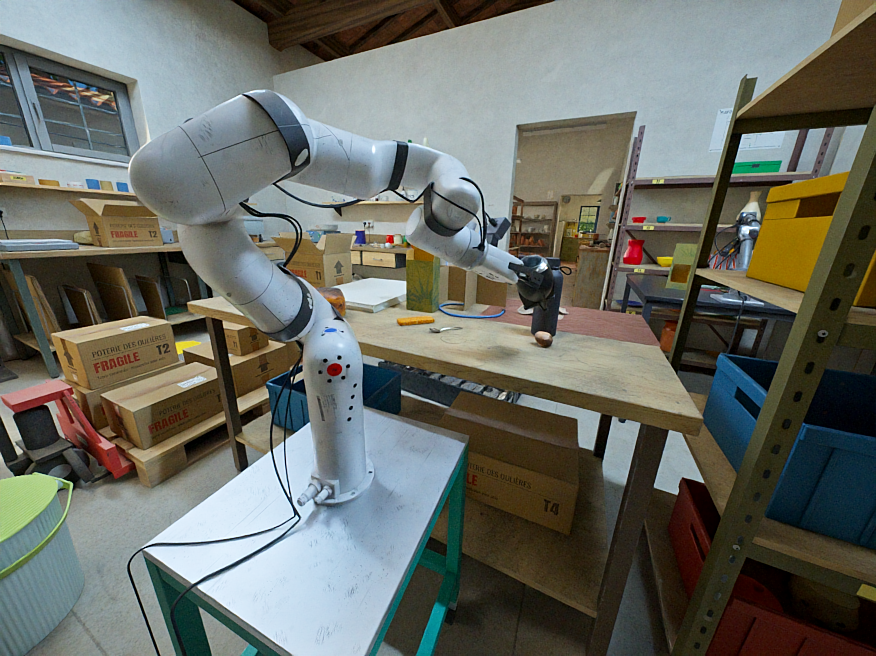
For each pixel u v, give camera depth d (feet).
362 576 1.434
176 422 4.687
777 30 6.849
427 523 1.703
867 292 1.559
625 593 3.206
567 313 3.727
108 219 7.821
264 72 12.810
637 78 8.064
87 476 4.185
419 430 2.473
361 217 12.928
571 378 2.135
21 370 7.490
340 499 1.795
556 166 26.096
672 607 2.716
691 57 7.537
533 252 28.602
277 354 6.454
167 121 10.196
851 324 1.473
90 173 8.811
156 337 5.314
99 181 8.760
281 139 1.077
